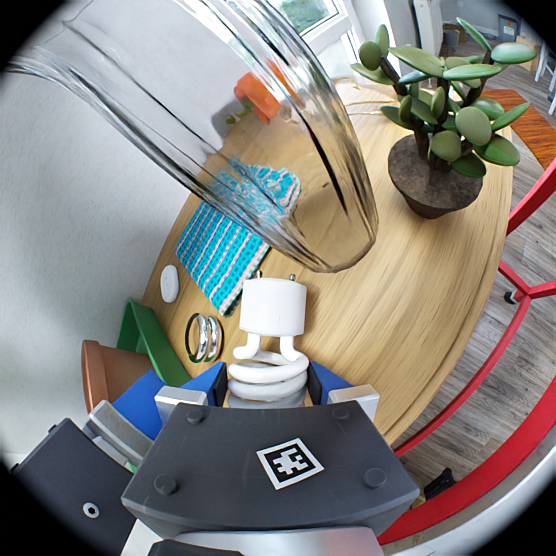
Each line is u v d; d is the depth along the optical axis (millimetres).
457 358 86
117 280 264
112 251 240
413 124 69
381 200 139
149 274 311
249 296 117
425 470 447
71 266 188
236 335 177
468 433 419
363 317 126
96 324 249
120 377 163
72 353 213
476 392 478
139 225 262
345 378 120
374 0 271
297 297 118
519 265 490
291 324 112
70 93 83
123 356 192
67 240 172
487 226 91
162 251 305
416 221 121
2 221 71
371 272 131
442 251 107
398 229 128
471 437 401
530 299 334
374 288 127
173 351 218
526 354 376
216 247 205
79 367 229
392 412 96
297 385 102
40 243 135
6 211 74
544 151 355
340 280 142
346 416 52
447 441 461
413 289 113
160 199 271
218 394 91
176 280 246
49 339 169
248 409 59
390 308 118
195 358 164
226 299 177
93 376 129
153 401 74
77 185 157
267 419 54
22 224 102
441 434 494
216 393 88
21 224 101
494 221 87
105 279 244
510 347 442
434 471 419
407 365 102
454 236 104
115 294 268
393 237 128
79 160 144
